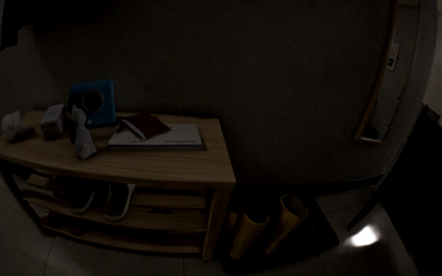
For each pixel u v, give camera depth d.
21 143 0.242
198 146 0.385
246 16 0.420
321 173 0.853
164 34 0.413
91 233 0.441
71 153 0.285
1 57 0.214
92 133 0.364
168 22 0.397
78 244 0.439
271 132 0.649
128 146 0.335
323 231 0.720
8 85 0.296
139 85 0.476
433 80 1.111
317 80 0.561
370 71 0.566
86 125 0.374
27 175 0.528
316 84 0.569
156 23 0.391
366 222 0.771
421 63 0.568
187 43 0.439
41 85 0.372
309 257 0.597
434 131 0.311
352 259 0.564
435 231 0.207
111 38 0.381
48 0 0.190
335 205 0.894
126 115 0.478
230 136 0.628
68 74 0.393
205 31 0.429
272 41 0.470
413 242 0.291
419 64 0.571
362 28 0.458
